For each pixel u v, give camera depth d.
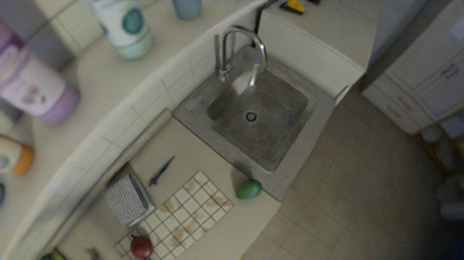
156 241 0.582
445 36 0.678
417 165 1.472
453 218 0.976
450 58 0.733
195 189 0.664
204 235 0.596
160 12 0.341
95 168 0.577
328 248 1.244
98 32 0.315
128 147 0.676
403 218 1.251
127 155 0.679
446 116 1.036
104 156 0.588
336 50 0.633
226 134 0.752
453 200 1.013
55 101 0.203
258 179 0.677
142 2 0.351
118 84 0.260
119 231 0.594
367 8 0.833
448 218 1.048
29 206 0.178
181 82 0.723
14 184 0.190
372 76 1.706
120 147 0.642
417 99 1.244
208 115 0.830
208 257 0.562
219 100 0.860
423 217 1.205
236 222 0.614
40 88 0.171
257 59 0.918
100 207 0.630
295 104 0.927
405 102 1.393
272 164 0.696
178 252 0.566
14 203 0.177
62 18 0.229
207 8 0.339
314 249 1.254
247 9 0.351
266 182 0.671
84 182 0.559
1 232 0.152
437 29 0.706
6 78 0.122
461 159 1.167
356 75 0.641
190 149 0.732
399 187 1.397
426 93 1.116
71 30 0.260
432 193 1.299
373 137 1.653
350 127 1.711
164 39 0.299
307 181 1.508
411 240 1.128
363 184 1.456
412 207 1.281
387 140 1.630
